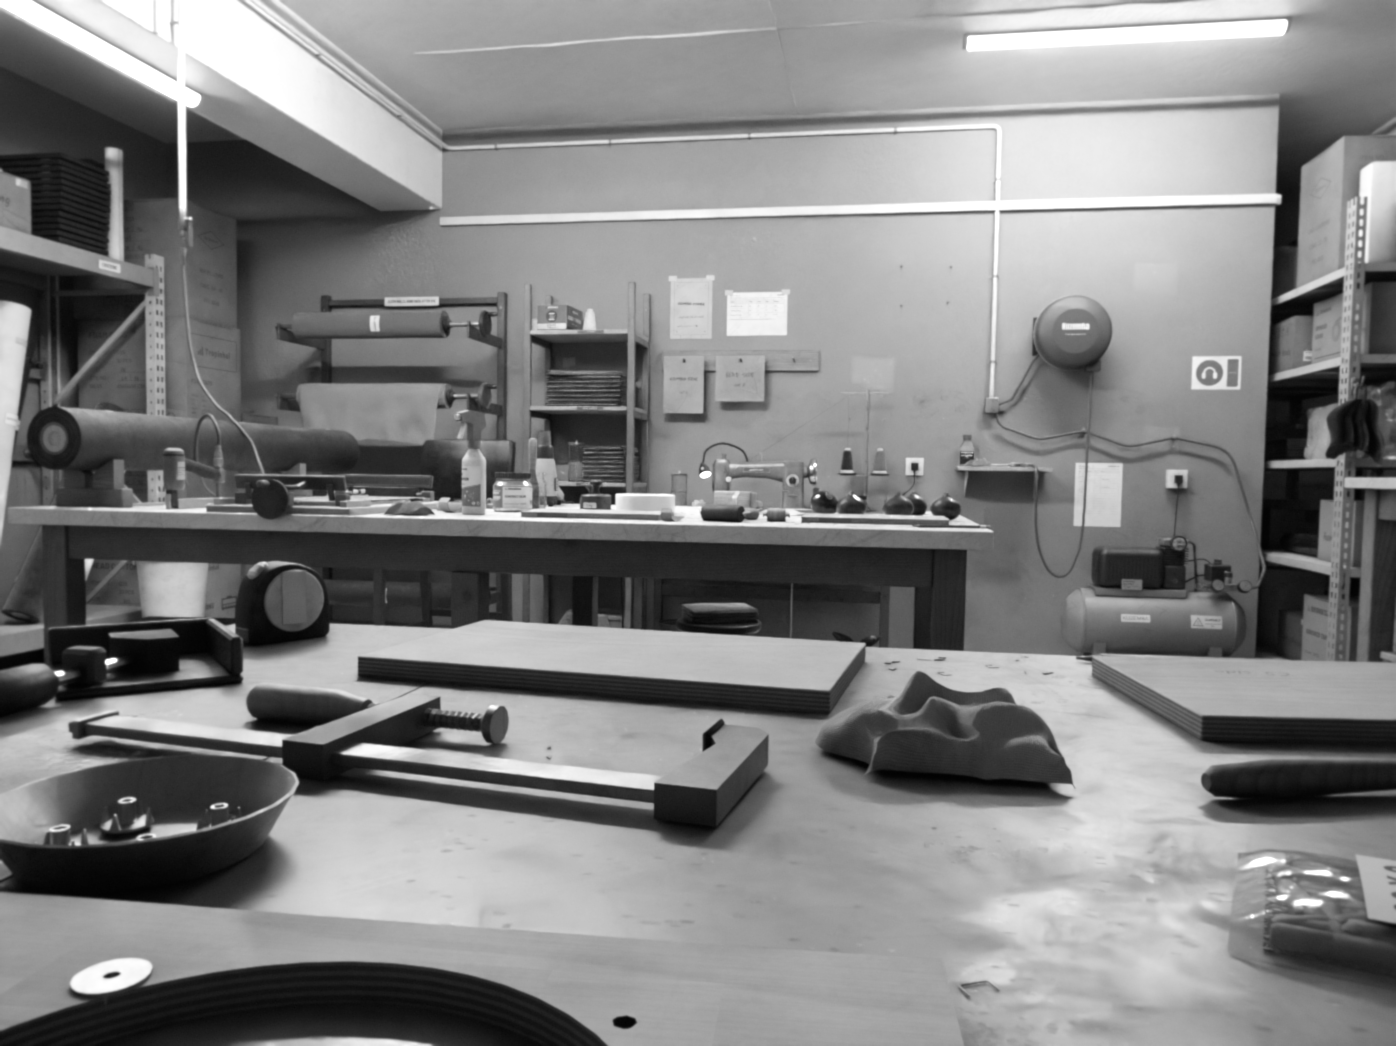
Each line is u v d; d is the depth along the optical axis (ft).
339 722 1.700
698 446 16.599
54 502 13.865
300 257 17.628
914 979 0.906
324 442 11.837
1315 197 14.247
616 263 16.679
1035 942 1.067
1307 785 1.540
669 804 1.408
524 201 16.892
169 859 1.147
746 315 16.354
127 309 15.419
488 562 7.820
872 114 15.864
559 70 14.449
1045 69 14.133
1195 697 2.056
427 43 13.589
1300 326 14.644
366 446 17.594
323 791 1.528
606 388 15.775
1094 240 15.400
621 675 2.193
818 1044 0.800
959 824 1.427
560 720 1.988
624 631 2.797
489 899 1.153
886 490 16.119
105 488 8.591
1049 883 1.223
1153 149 15.193
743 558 7.480
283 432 11.101
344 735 1.623
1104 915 1.135
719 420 16.519
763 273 16.278
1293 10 12.212
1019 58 13.777
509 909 1.128
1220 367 15.183
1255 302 15.058
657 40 13.393
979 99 15.305
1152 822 1.446
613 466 15.792
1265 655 15.884
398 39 13.474
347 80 14.030
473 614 7.828
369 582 16.116
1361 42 13.061
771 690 2.101
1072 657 2.774
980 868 1.267
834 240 16.061
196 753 1.718
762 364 16.136
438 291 17.228
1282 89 14.688
